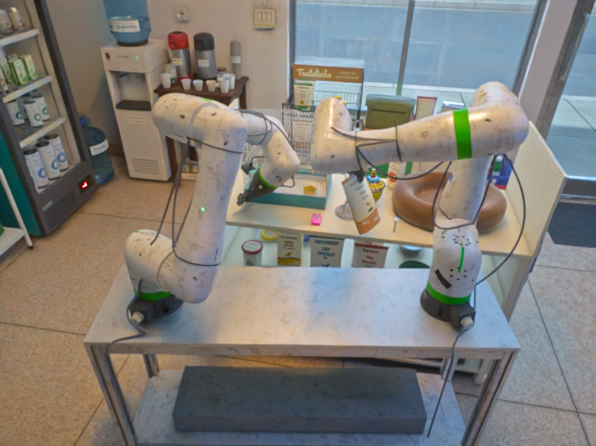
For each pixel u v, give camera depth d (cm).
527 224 167.5
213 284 121.5
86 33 329.8
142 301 132.0
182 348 129.8
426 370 207.1
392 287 148.8
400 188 176.5
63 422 183.6
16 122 278.4
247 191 168.5
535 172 165.4
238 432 165.2
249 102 337.8
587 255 280.1
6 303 238.2
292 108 330.9
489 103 107.7
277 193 181.1
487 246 163.5
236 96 311.6
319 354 131.1
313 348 129.7
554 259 276.3
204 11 306.7
